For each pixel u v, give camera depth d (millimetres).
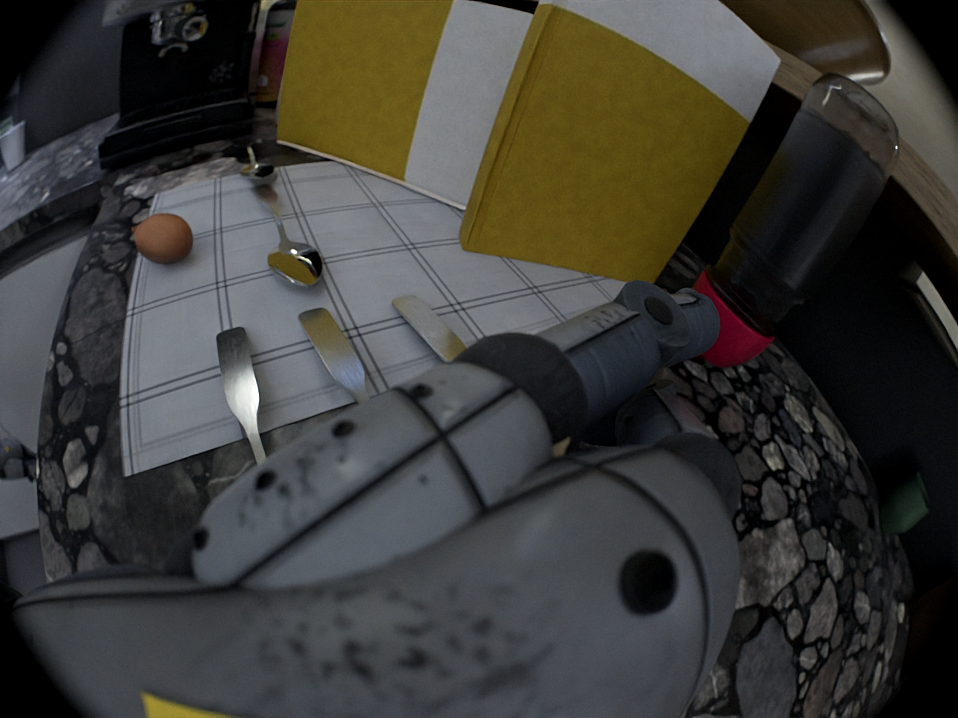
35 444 283
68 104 228
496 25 179
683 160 206
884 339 226
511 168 205
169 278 158
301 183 260
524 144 193
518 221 235
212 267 174
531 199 223
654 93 167
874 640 94
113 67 269
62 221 211
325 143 289
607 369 53
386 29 201
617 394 55
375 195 272
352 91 246
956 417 127
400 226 249
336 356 148
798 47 150
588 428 54
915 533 165
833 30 99
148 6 106
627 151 200
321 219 231
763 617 120
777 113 242
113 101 326
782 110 217
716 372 252
